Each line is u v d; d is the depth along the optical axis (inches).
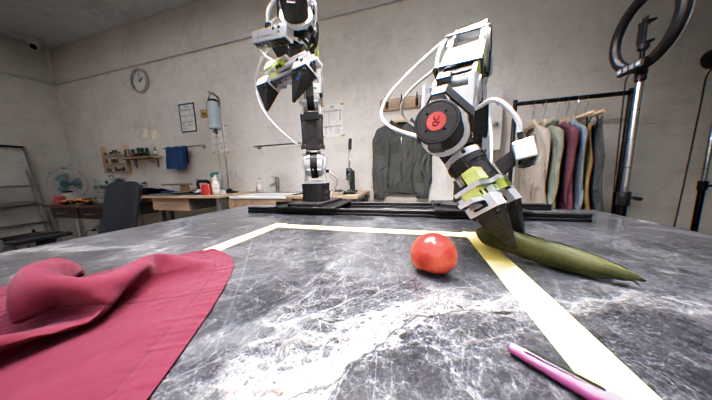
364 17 75.00
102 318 8.21
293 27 18.96
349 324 7.63
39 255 15.92
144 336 7.15
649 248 13.80
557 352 6.21
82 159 128.09
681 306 8.06
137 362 6.18
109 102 115.25
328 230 20.66
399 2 71.44
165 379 5.73
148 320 7.95
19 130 114.16
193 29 94.66
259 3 84.75
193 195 82.36
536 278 10.45
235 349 6.67
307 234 19.47
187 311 8.48
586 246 14.48
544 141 49.09
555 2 60.83
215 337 7.19
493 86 62.58
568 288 9.50
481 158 13.53
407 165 75.76
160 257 11.17
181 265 11.68
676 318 7.44
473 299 8.89
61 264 9.56
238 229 22.12
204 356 6.44
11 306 7.09
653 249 13.62
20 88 114.31
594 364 5.78
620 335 6.77
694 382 5.24
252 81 90.26
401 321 7.70
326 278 11.07
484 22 18.40
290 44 19.74
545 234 17.39
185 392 5.37
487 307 8.35
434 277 10.84
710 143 47.44
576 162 49.11
